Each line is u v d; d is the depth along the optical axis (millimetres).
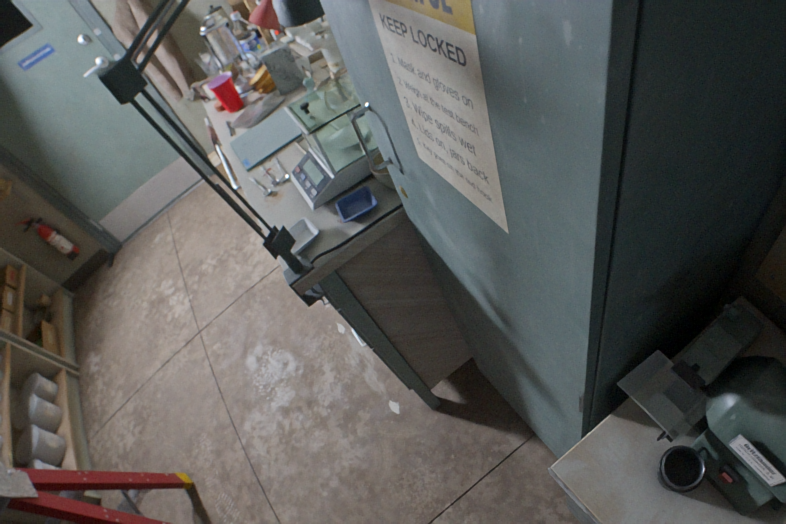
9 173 1144
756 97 306
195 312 1728
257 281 1800
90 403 1506
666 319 653
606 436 650
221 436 1490
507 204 394
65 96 1169
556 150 271
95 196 1606
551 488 1479
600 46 176
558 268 406
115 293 1783
